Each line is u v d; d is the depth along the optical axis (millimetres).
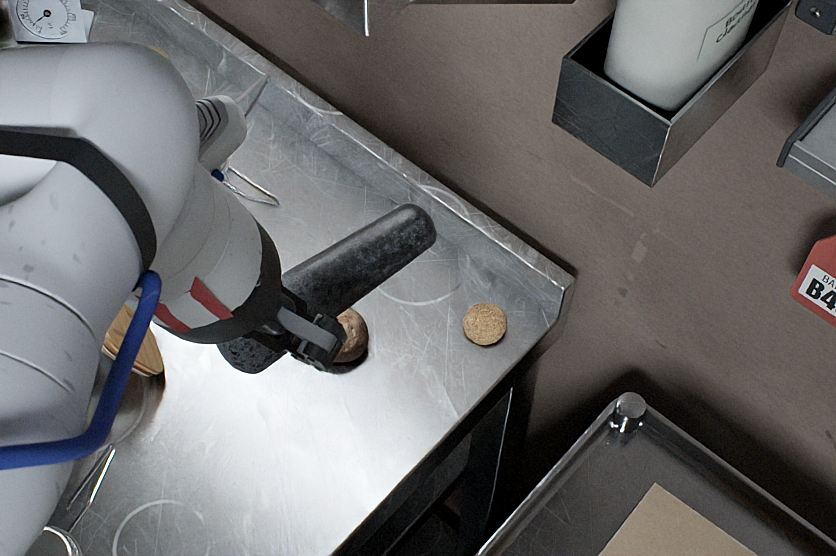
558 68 927
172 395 1058
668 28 657
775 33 745
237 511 1005
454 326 1098
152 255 456
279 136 1204
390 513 1046
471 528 1525
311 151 1196
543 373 1280
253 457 1029
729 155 861
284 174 1181
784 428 1041
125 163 432
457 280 1123
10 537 364
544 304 1099
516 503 1576
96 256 417
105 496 1009
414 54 1049
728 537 824
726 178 880
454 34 990
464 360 1081
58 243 406
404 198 1147
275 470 1024
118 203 426
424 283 1121
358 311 1104
